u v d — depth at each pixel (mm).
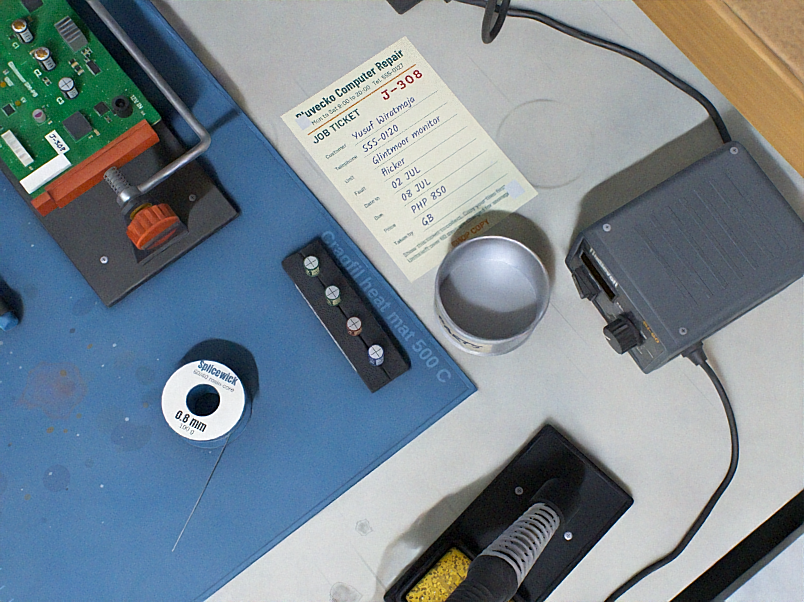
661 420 738
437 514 722
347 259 762
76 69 708
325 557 715
